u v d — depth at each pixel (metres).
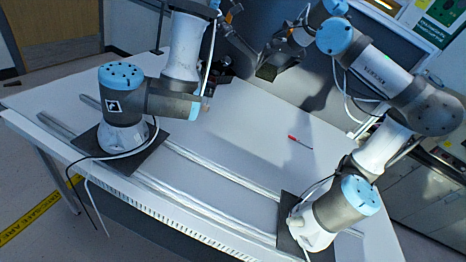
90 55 2.093
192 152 0.522
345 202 0.334
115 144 0.411
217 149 0.596
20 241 0.727
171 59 0.362
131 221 0.832
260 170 0.596
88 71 0.643
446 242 1.701
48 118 0.417
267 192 0.512
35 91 0.478
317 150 0.829
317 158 0.778
